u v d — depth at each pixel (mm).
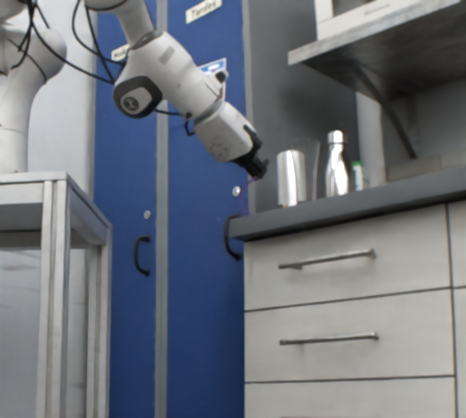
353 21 1628
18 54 1538
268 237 1520
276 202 1736
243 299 1680
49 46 1466
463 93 1775
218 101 1510
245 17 1774
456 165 1766
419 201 1223
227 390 1682
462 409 1145
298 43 1882
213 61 1843
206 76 1463
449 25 1526
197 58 1889
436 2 1430
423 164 1837
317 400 1366
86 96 2279
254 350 1498
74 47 2273
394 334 1259
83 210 1425
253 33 1768
